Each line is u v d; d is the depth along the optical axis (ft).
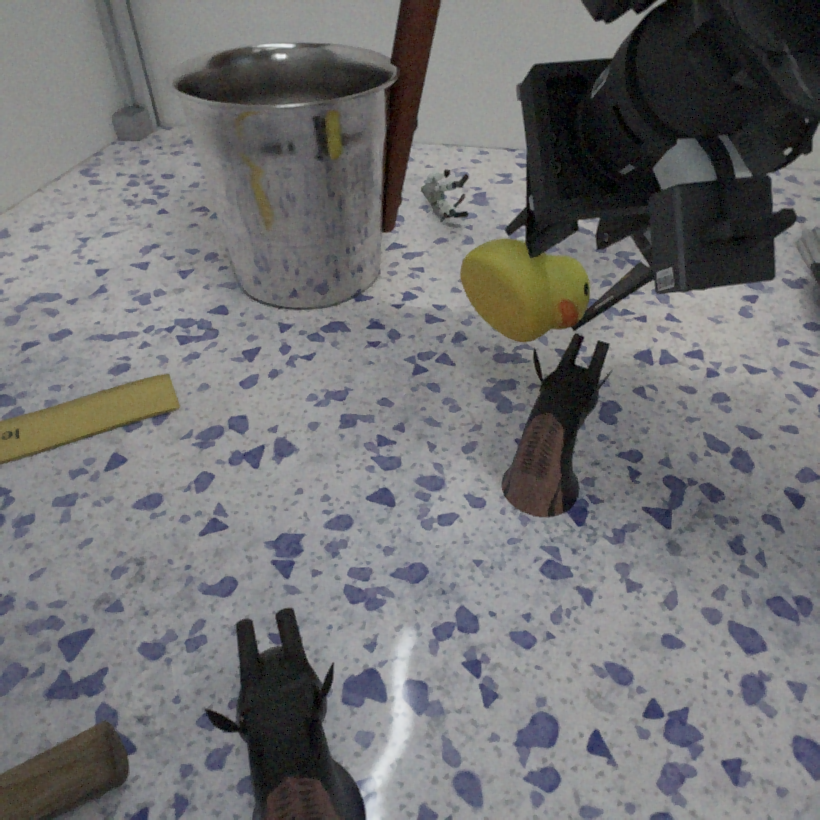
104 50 3.131
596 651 1.235
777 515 1.479
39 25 2.730
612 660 1.222
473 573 1.366
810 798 1.048
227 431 1.694
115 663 1.222
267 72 2.120
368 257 2.105
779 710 1.152
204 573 1.369
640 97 0.868
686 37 0.739
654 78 0.817
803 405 1.761
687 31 0.734
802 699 1.166
